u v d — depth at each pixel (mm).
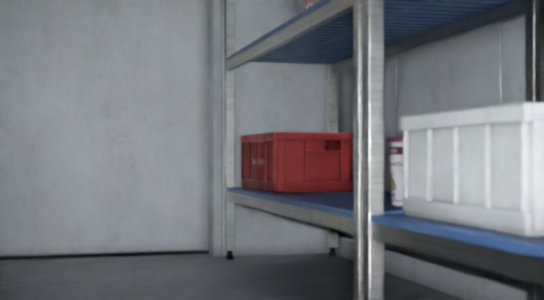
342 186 2306
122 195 2764
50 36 2708
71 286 2118
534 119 1019
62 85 2717
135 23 2780
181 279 2235
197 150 2830
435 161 1285
